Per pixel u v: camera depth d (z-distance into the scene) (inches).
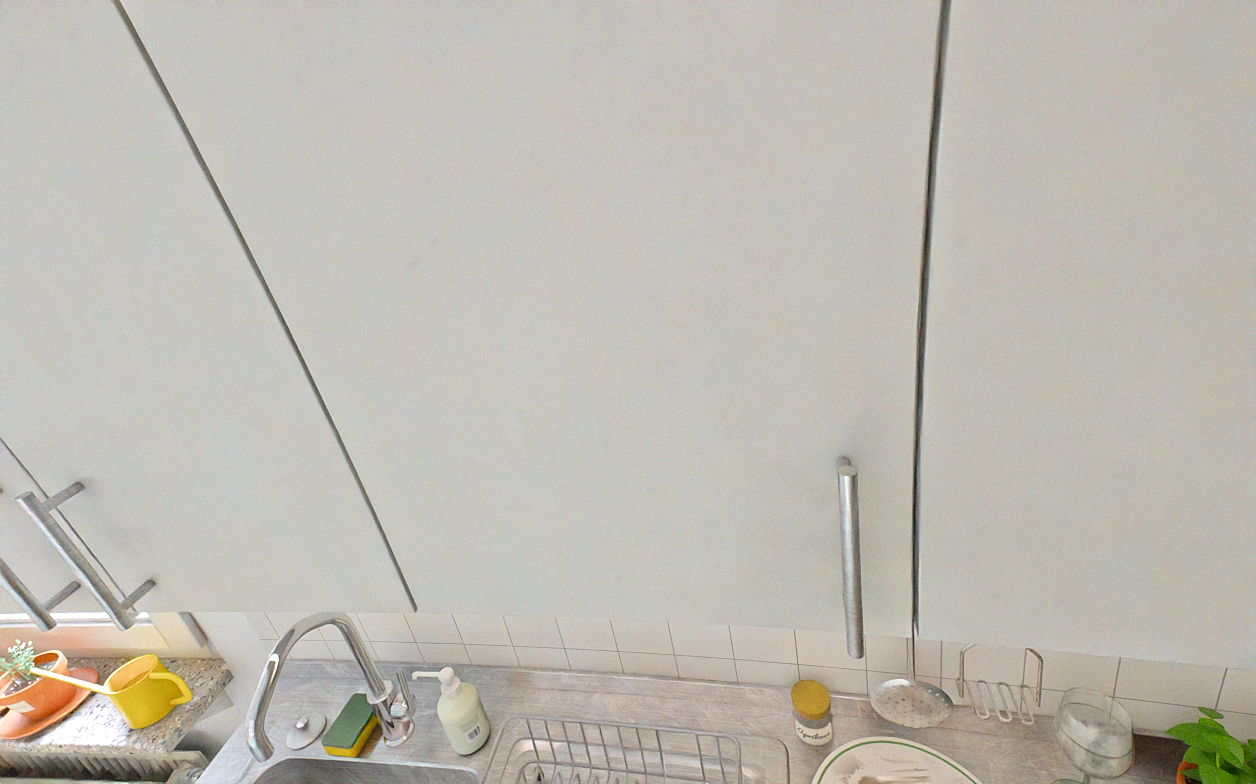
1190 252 14.01
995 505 17.81
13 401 24.04
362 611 26.33
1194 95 12.78
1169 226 13.85
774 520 19.68
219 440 23.06
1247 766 31.92
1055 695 37.87
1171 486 16.56
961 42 12.99
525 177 16.04
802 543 19.88
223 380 21.60
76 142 18.32
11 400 24.04
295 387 21.12
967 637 20.27
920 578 19.57
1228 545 17.03
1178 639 18.68
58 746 53.57
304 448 22.43
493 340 18.62
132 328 21.26
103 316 21.25
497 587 23.96
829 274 15.63
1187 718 36.61
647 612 22.91
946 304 15.43
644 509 20.59
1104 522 17.40
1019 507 17.69
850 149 14.23
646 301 16.98
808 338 16.54
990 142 13.68
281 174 17.46
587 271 16.92
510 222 16.71
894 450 17.63
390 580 25.03
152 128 17.62
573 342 18.08
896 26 13.05
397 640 49.25
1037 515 17.70
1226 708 35.74
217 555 26.34
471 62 15.02
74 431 24.25
